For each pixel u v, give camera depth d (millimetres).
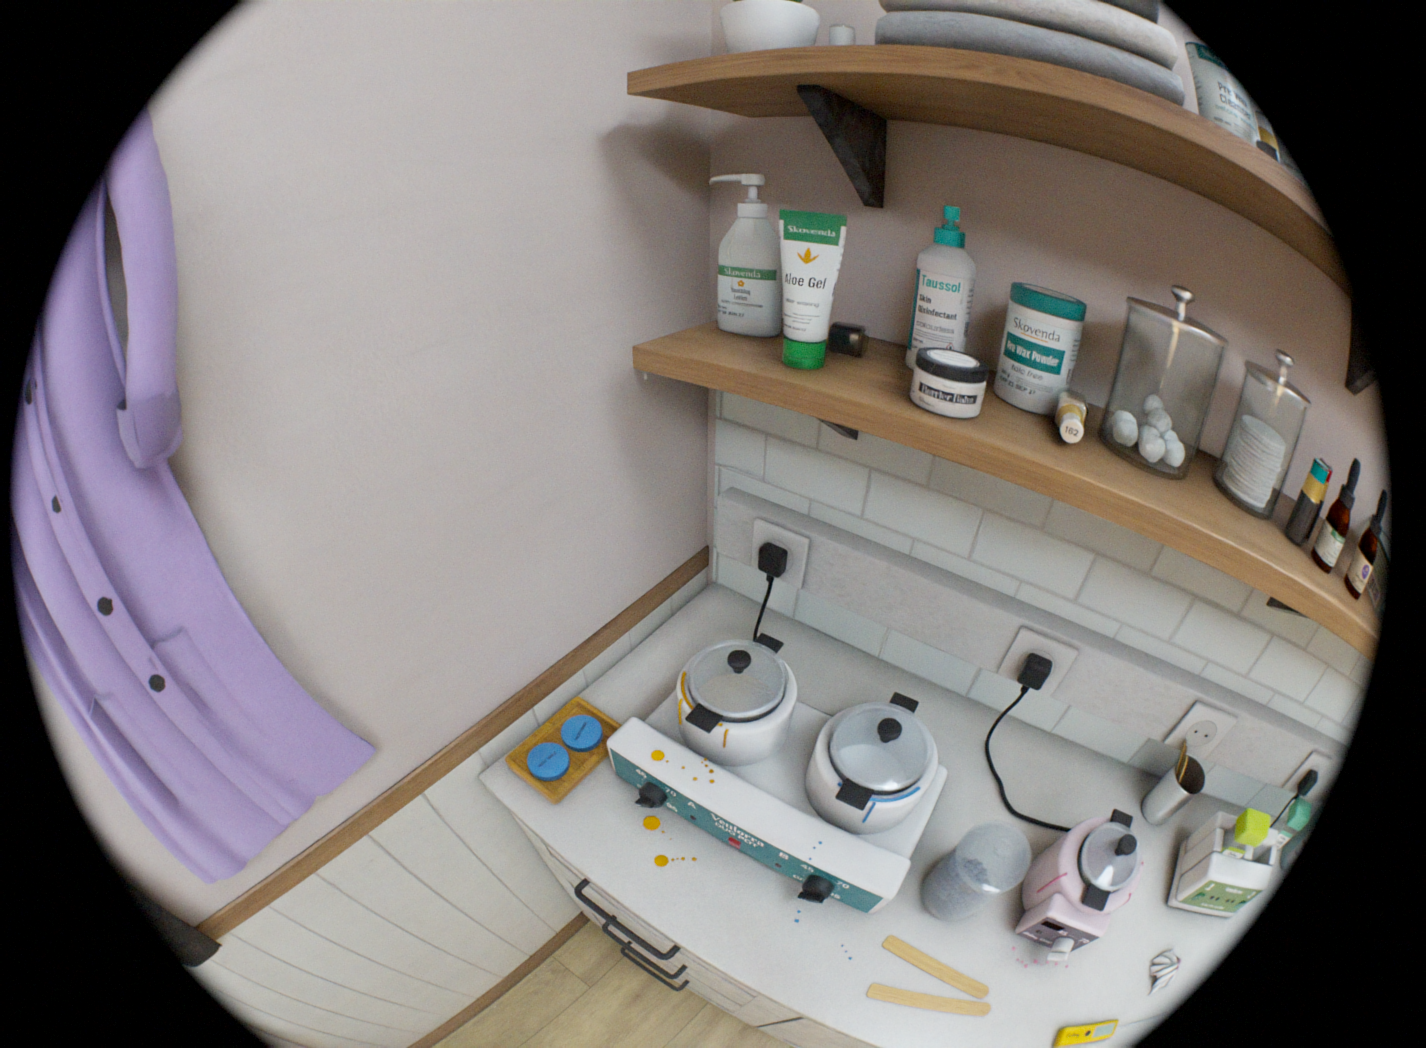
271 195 238
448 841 602
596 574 700
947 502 601
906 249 503
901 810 465
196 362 240
